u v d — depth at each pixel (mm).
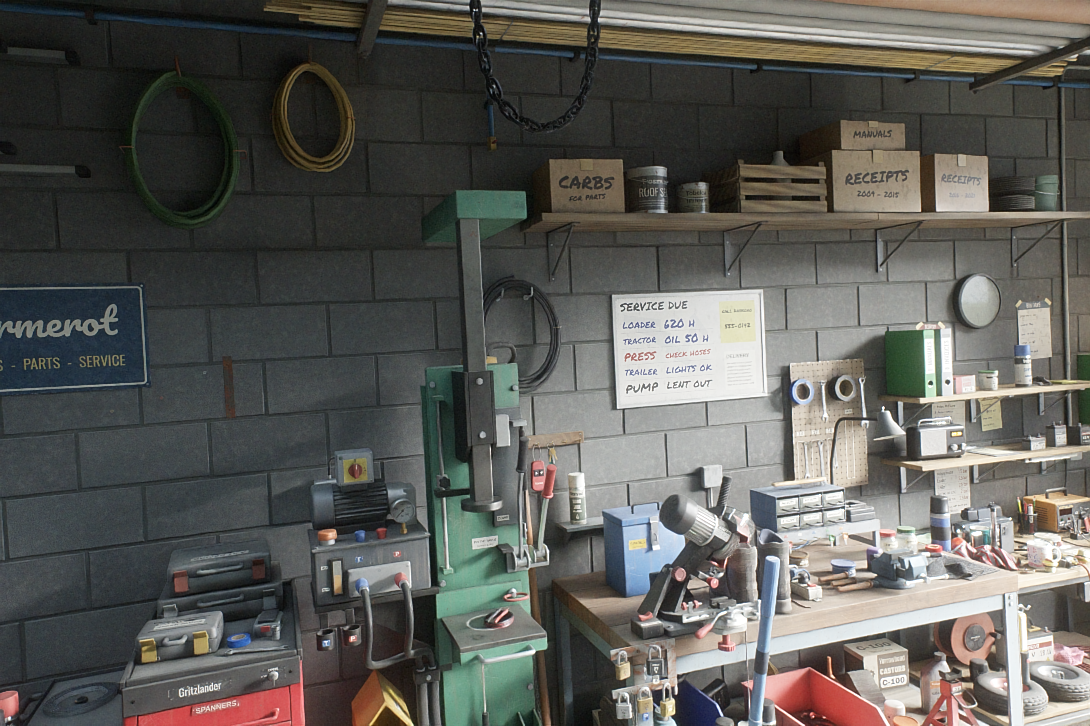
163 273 2693
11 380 2551
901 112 3717
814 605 2723
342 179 2881
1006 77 3002
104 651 2654
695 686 3396
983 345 3897
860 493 3673
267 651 2204
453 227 2478
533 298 3131
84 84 2612
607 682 3259
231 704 2112
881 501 3708
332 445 2882
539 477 3093
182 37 2703
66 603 2616
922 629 3795
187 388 2722
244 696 2124
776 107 3493
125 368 2655
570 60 3152
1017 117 3948
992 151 3894
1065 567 3255
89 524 2633
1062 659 3654
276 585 2501
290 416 2834
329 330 2878
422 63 2971
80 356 2612
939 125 3785
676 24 2383
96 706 2192
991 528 3520
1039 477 4026
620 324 3246
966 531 3640
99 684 2316
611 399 3247
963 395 3534
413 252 2970
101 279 2633
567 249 3179
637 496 3292
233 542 2674
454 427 2466
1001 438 3949
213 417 2750
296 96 2826
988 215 3504
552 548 3171
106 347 2636
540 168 2966
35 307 2570
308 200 2844
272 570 2647
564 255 3169
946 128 3799
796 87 3520
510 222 2431
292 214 2826
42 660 2598
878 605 2759
